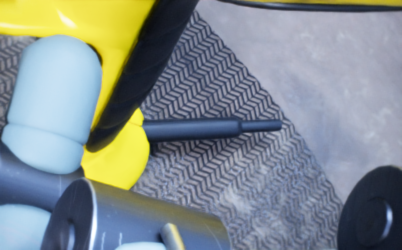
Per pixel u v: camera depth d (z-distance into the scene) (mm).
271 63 386
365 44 417
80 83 145
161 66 239
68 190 99
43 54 144
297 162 371
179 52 365
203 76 365
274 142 368
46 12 205
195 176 346
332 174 377
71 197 97
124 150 312
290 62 390
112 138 285
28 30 204
